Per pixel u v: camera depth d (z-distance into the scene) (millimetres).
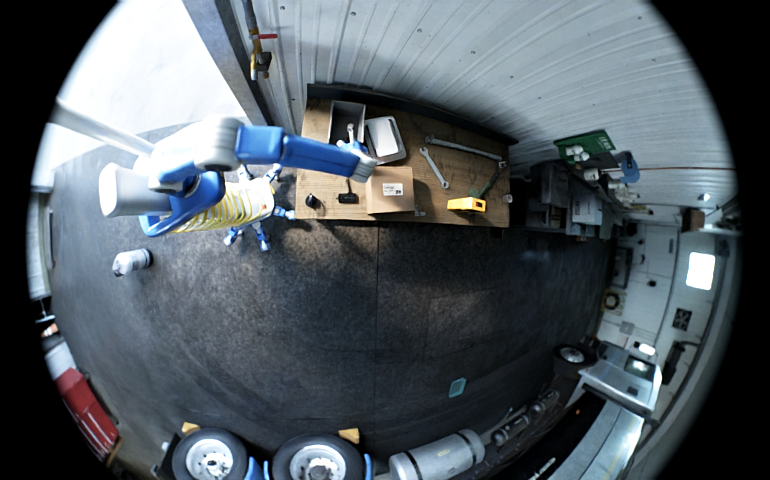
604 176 1243
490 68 584
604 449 755
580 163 1231
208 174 483
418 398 2317
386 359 2072
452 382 2468
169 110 1041
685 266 1896
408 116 972
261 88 725
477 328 2469
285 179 1573
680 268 2105
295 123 1182
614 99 405
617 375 1839
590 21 167
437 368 2335
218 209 790
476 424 2994
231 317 1516
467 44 485
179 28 751
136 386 988
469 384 2624
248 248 1530
